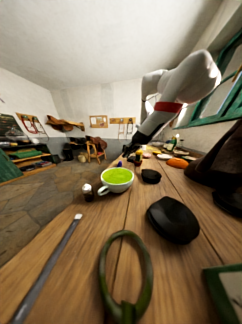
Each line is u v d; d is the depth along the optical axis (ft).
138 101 5.035
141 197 0.678
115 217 0.509
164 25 2.321
